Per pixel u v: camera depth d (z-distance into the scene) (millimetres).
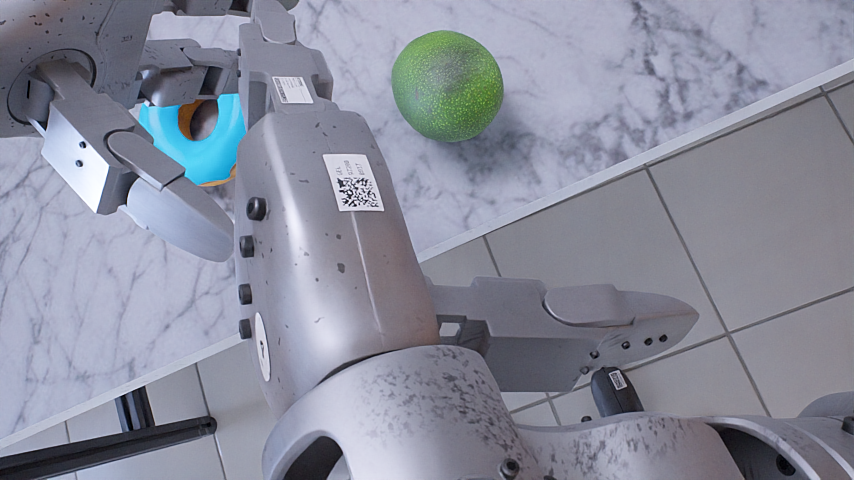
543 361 167
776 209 1054
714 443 129
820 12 358
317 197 141
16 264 456
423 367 122
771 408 1002
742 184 1073
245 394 1214
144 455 1239
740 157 1082
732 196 1073
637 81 375
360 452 109
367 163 154
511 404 1095
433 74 320
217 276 416
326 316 131
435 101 322
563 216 1134
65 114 210
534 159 381
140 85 293
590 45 386
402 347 133
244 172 159
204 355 430
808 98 1076
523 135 385
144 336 421
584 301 174
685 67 370
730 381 1022
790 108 1080
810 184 1049
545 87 388
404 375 119
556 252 1125
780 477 140
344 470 111
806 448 129
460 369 125
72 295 440
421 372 120
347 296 134
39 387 432
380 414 113
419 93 325
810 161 1055
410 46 341
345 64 423
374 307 134
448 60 321
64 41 220
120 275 434
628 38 381
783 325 1019
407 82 330
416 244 388
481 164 388
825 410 163
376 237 142
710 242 1068
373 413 114
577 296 175
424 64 324
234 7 306
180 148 405
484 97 324
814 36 356
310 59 192
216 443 1211
